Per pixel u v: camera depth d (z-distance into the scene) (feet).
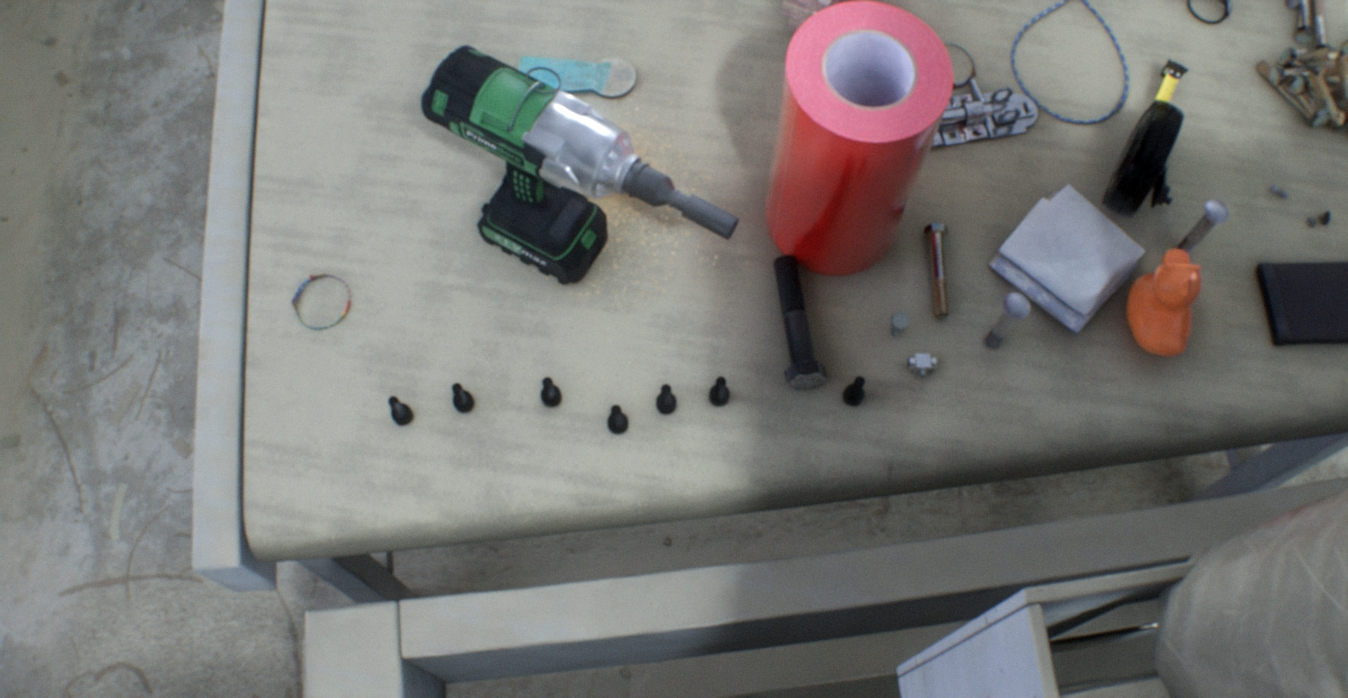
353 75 4.093
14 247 7.048
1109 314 3.804
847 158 3.130
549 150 3.062
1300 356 3.765
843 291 3.809
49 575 6.252
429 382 3.652
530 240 3.649
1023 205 3.953
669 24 4.206
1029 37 4.234
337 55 4.126
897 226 3.672
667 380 3.675
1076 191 3.976
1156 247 3.907
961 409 3.662
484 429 3.597
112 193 7.215
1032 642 1.708
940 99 3.088
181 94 7.518
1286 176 4.040
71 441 6.565
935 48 3.150
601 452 3.579
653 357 3.704
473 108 3.114
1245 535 1.654
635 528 6.476
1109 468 6.674
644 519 3.632
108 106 7.472
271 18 4.189
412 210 3.885
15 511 6.388
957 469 3.651
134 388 6.701
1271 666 1.446
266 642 6.164
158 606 6.214
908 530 6.509
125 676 6.056
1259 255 3.909
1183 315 3.664
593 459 3.570
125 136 7.384
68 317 6.872
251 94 4.125
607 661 4.261
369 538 3.530
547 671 4.347
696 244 3.861
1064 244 3.852
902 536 6.495
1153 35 4.262
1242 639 1.499
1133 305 3.718
